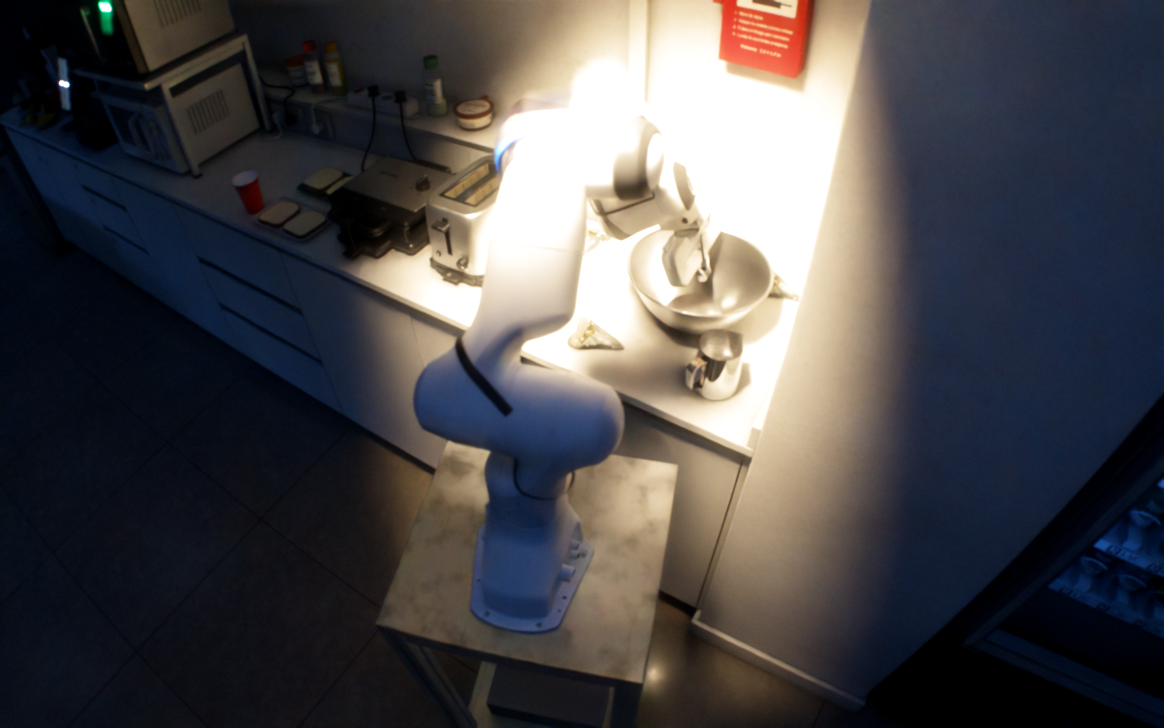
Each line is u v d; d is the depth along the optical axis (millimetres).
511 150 789
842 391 975
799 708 1664
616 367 1332
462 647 935
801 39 1180
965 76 596
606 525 1070
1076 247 635
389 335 1693
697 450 1310
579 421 739
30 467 2232
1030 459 848
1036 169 612
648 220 1164
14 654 1718
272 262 1806
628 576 1008
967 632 1246
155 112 1765
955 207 696
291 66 1955
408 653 1031
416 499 2156
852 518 1149
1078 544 914
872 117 685
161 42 1657
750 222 1589
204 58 1769
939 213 712
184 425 2376
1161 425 766
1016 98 579
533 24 1547
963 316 778
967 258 726
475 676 1758
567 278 737
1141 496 794
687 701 1697
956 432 898
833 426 1032
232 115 2002
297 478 2212
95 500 2136
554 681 1511
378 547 2035
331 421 2382
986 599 1219
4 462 2247
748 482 1247
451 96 1853
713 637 1759
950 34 577
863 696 1573
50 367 2612
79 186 2447
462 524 1075
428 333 1577
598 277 1520
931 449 945
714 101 1441
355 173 1880
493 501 894
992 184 652
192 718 1638
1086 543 903
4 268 3182
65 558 1969
